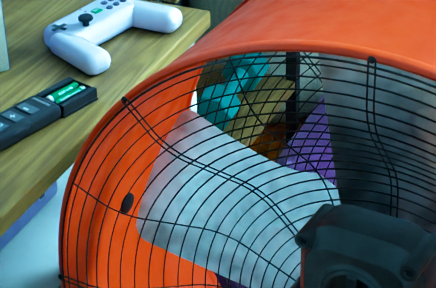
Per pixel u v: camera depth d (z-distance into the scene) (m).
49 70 1.432
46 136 1.310
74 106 1.345
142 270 1.362
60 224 1.201
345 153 1.111
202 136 1.247
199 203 1.258
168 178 1.266
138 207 1.337
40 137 1.308
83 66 1.406
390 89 1.073
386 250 0.997
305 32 0.985
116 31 1.488
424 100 1.075
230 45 1.001
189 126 1.251
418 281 0.996
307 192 1.099
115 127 1.174
